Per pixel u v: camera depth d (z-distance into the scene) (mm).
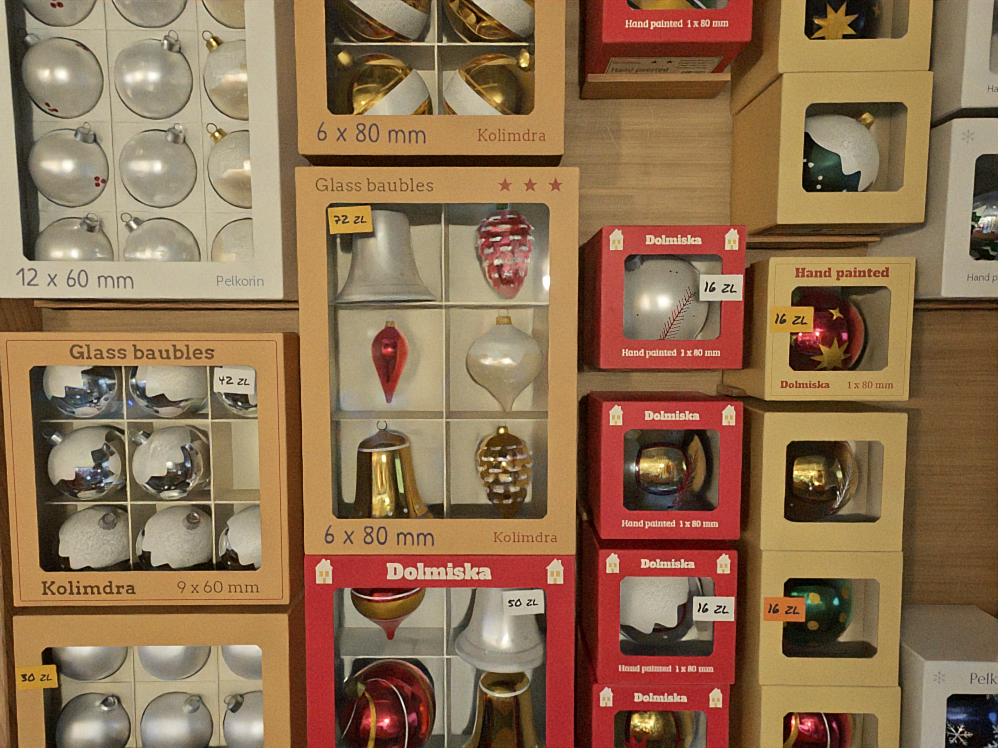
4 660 512
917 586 566
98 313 549
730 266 451
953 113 454
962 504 560
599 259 460
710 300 494
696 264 492
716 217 541
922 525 561
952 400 552
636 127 535
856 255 543
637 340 455
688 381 552
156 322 550
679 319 466
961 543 562
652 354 456
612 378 552
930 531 562
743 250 450
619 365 457
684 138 536
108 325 550
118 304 520
